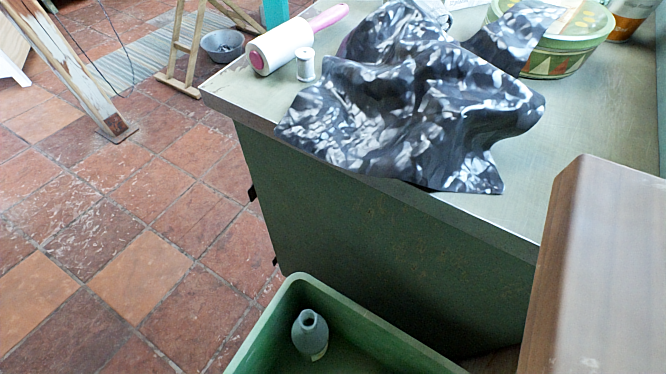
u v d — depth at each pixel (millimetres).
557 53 429
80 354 1025
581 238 113
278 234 779
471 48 451
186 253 1238
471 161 360
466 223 338
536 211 326
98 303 1120
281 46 446
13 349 1039
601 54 505
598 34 416
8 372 1000
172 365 1006
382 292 664
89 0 2569
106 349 1033
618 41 522
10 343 1048
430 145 322
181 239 1272
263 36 442
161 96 1831
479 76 354
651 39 530
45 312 1103
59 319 1089
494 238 330
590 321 96
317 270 814
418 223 408
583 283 103
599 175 130
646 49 512
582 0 477
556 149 380
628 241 112
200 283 1163
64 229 1302
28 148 1578
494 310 459
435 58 363
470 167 356
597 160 135
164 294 1139
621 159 370
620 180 129
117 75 1947
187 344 1040
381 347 577
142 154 1553
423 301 579
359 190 431
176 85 1837
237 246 1255
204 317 1091
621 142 387
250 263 1211
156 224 1314
